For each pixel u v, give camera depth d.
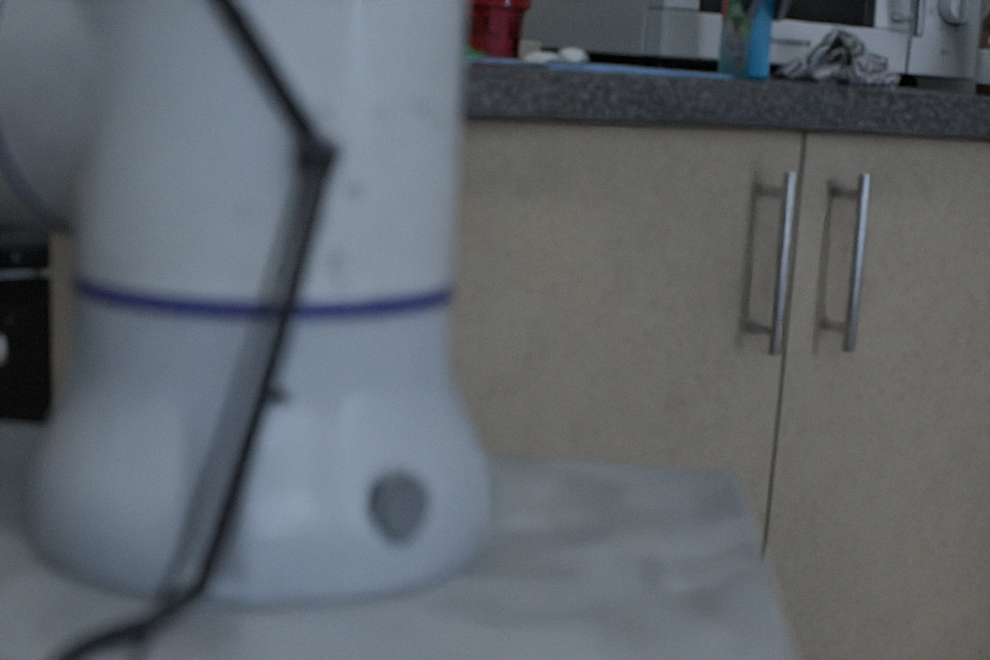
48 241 1.155
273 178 0.606
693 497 0.820
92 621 0.610
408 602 0.649
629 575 0.696
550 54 1.396
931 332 1.679
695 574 0.702
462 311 1.392
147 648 0.588
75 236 0.662
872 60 1.653
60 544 0.657
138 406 0.638
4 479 0.787
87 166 0.637
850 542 1.704
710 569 0.710
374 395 0.647
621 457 1.521
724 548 0.740
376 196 0.624
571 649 0.610
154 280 0.623
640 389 1.510
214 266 0.615
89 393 0.657
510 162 1.374
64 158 0.656
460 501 0.677
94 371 0.654
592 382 1.480
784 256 1.495
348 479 0.638
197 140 0.602
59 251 1.203
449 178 0.661
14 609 0.618
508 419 1.446
